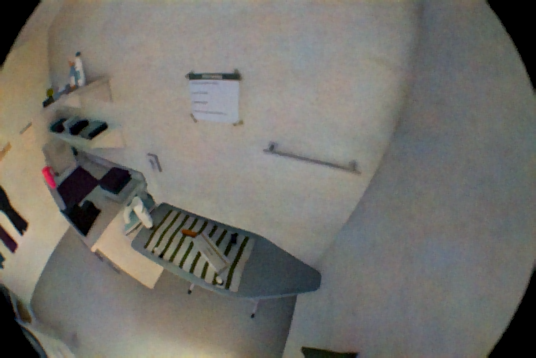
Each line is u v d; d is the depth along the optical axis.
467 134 0.158
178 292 1.299
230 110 0.609
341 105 0.494
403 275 0.279
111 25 0.400
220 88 0.561
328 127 0.554
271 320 1.202
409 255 0.286
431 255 0.214
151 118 0.727
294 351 0.759
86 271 1.131
